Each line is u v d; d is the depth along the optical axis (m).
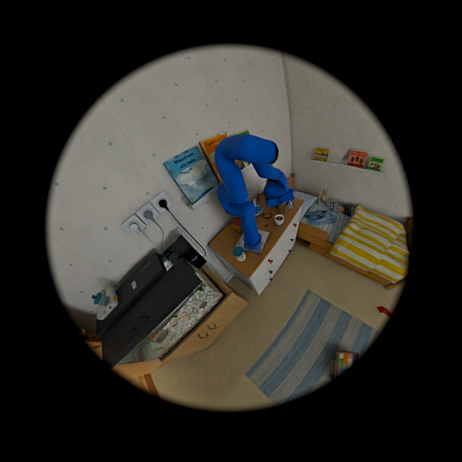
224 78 0.442
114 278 0.481
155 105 0.338
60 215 0.248
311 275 1.117
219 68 0.394
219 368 0.765
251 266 0.654
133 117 0.310
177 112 0.409
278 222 0.758
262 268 0.751
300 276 1.157
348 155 0.857
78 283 0.343
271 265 0.907
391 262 0.573
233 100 0.548
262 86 0.617
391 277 0.569
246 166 0.738
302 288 1.066
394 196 0.688
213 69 0.382
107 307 0.344
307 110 0.837
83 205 0.306
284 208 0.818
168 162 0.485
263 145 0.315
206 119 0.513
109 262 0.445
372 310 0.638
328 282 0.997
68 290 0.307
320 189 1.371
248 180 0.949
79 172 0.259
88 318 0.394
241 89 0.538
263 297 1.145
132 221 0.454
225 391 0.605
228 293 0.658
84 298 0.371
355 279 0.888
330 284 0.976
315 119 0.852
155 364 0.750
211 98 0.468
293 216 0.802
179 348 0.516
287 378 0.574
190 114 0.450
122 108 0.267
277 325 0.915
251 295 1.199
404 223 0.697
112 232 0.424
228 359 0.811
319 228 1.109
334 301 0.858
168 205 0.553
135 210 0.471
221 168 0.390
